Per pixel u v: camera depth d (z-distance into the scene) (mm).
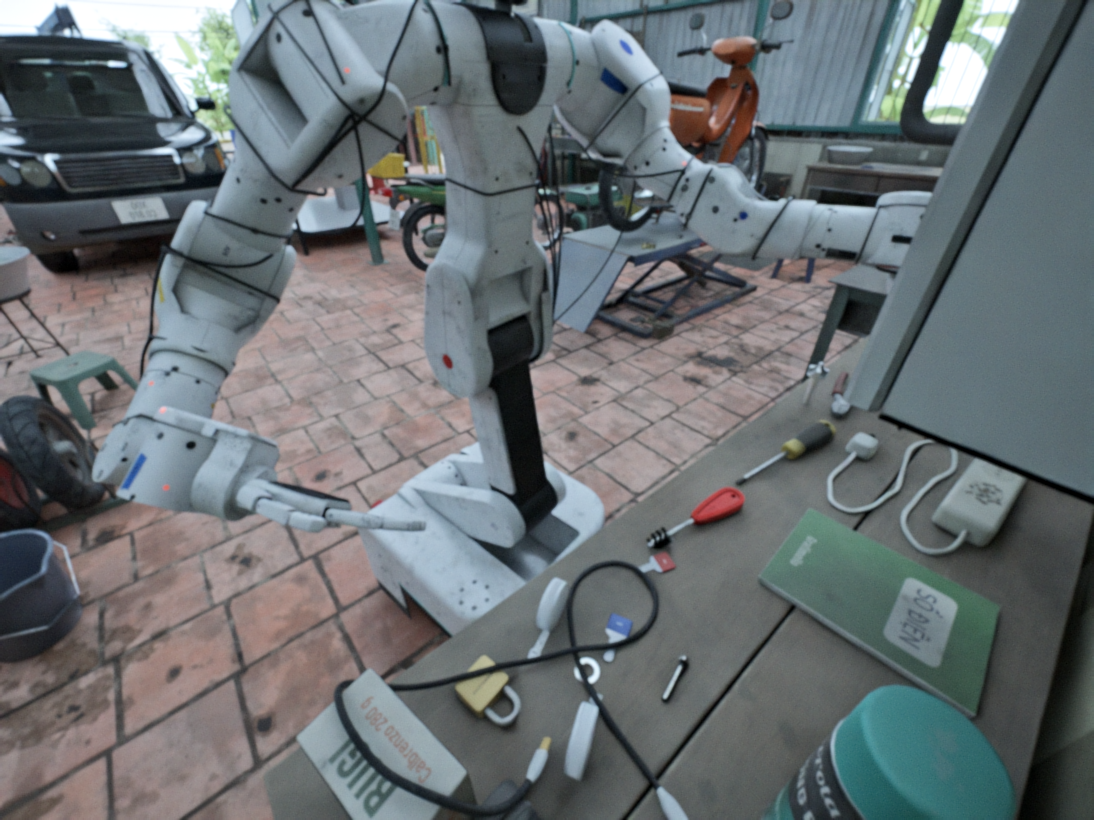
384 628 1359
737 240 710
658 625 481
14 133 3573
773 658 453
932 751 220
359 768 297
